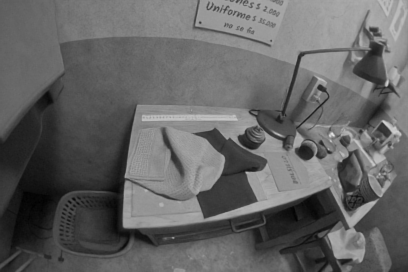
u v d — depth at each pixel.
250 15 0.336
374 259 0.542
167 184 0.299
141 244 0.800
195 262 0.788
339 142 0.692
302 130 0.673
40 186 0.706
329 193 0.444
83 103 0.426
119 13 0.276
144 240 0.823
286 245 0.927
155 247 0.808
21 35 0.089
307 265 0.804
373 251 0.582
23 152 0.182
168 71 0.429
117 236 0.703
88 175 0.710
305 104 0.639
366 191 0.315
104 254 0.572
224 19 0.339
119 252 0.593
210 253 0.843
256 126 0.410
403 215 0.518
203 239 0.891
